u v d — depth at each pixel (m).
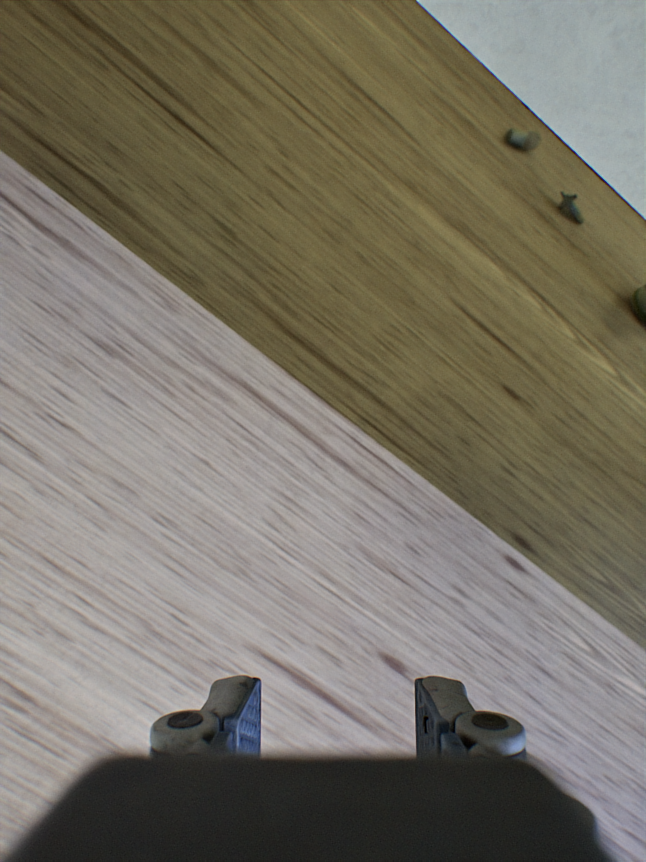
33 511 0.350
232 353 0.444
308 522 0.425
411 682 0.419
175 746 0.113
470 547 0.480
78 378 0.387
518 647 0.469
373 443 0.473
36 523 0.348
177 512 0.386
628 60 0.149
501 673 0.454
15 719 0.313
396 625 0.428
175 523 0.383
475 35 0.162
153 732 0.116
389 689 0.410
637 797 0.471
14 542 0.340
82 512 0.361
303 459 0.440
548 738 0.453
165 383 0.412
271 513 0.415
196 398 0.419
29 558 0.341
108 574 0.356
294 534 0.417
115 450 0.382
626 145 0.165
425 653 0.431
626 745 0.483
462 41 0.165
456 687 0.141
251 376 0.444
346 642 0.407
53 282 0.401
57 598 0.340
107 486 0.373
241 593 0.387
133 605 0.356
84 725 0.326
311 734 0.377
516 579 0.490
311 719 0.380
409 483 0.475
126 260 0.431
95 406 0.386
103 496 0.370
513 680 0.456
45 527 0.350
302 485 0.433
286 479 0.429
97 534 0.361
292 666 0.386
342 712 0.390
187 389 0.418
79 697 0.329
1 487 0.346
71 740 0.321
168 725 0.119
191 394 0.418
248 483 0.415
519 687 0.457
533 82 0.164
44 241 0.408
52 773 0.312
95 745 0.325
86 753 0.322
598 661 0.499
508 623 0.472
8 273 0.390
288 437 0.441
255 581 0.394
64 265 0.409
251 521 0.406
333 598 0.414
